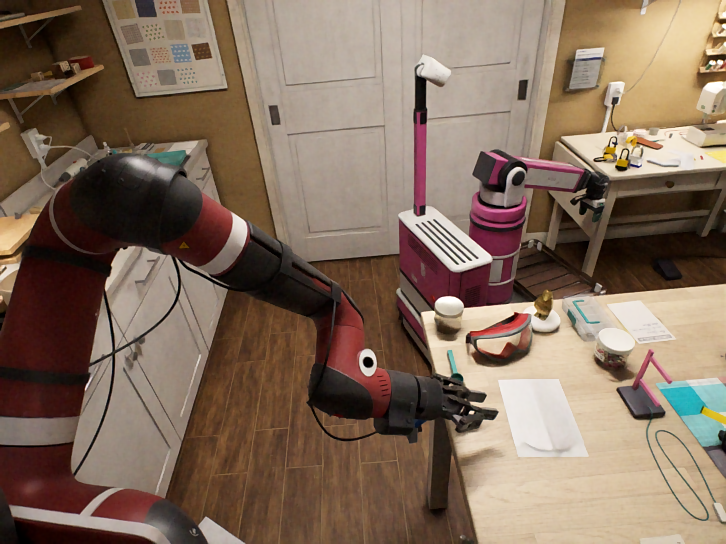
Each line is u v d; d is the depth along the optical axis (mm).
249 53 2160
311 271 684
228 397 2086
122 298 1443
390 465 1745
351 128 2435
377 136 2462
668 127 2434
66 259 563
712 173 2064
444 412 757
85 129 2350
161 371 1686
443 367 984
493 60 2295
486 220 1794
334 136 2453
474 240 1885
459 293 1672
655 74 2308
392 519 1577
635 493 729
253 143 2435
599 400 881
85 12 2037
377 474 1719
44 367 519
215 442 1892
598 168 2116
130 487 1398
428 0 2124
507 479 767
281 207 2674
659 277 2540
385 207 2732
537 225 2826
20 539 277
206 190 2382
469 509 735
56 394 522
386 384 721
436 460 1398
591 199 2005
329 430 1897
